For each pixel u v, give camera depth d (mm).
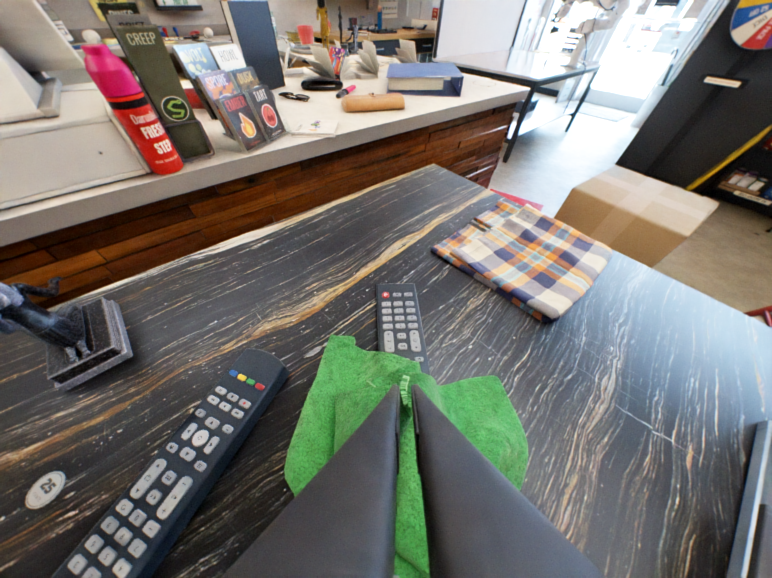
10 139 352
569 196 1303
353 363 264
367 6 2626
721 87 1912
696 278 1601
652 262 1145
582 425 236
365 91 917
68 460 210
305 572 51
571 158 2799
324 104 797
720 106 2051
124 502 174
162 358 271
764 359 284
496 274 351
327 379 247
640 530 189
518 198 1559
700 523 192
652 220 1089
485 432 217
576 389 258
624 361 280
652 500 201
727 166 2165
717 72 1986
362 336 294
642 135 2472
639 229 1133
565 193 2278
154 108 478
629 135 3357
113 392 247
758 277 1620
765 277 1622
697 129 2197
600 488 205
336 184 736
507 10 2960
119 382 253
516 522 61
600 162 2749
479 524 61
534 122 2855
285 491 201
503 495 69
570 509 197
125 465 209
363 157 738
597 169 2629
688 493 204
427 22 2840
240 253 382
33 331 219
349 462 86
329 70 979
